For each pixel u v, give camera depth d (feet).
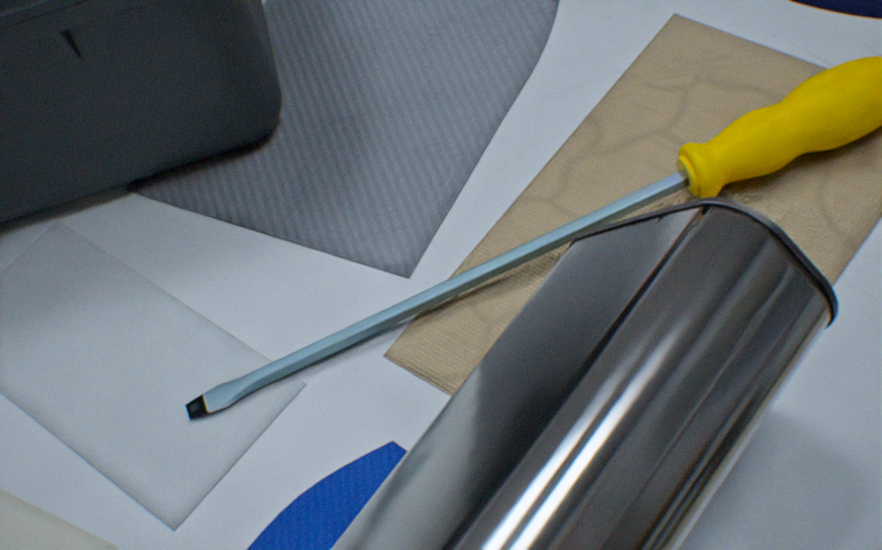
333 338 1.660
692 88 1.815
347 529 1.361
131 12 1.649
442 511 1.201
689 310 1.213
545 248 1.664
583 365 1.215
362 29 2.026
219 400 1.657
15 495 1.657
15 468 1.682
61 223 1.920
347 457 1.587
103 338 1.775
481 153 1.824
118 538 1.588
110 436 1.678
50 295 1.842
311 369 1.675
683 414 1.186
